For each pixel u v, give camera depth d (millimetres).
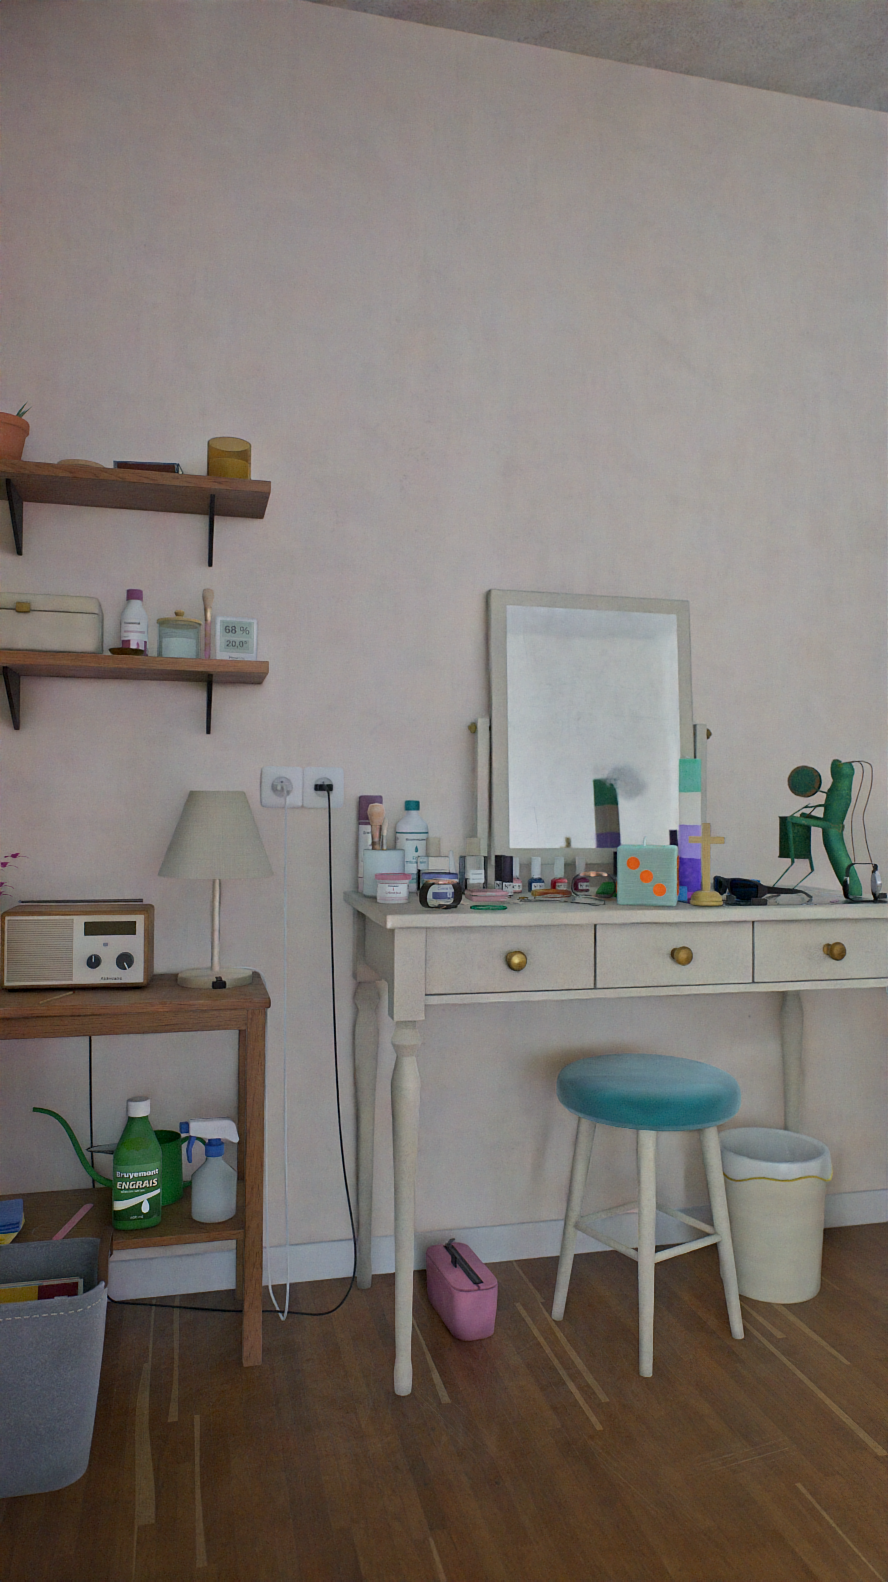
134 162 1974
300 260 2047
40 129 1935
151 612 1968
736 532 2267
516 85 2162
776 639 2286
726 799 2250
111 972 1768
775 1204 1927
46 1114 1908
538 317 2165
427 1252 1925
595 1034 2168
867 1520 1348
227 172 2016
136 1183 1705
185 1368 1695
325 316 2057
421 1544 1298
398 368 2091
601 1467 1451
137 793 1956
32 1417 1374
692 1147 2217
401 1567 1259
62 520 1932
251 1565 1260
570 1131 2151
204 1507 1362
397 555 2084
